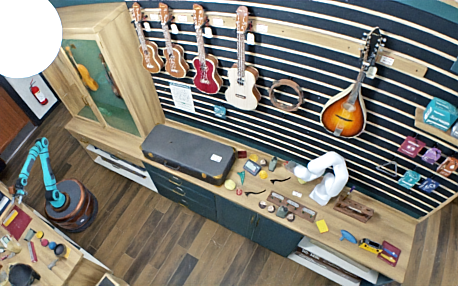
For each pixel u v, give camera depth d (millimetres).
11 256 2299
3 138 4122
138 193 3270
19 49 543
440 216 2099
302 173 1536
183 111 2231
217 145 2058
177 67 1649
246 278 2481
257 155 2101
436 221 2096
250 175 2036
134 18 1474
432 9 585
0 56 541
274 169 1991
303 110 1448
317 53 1088
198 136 2149
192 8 1233
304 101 1321
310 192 1836
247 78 1395
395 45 796
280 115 1605
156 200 3157
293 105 1394
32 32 534
